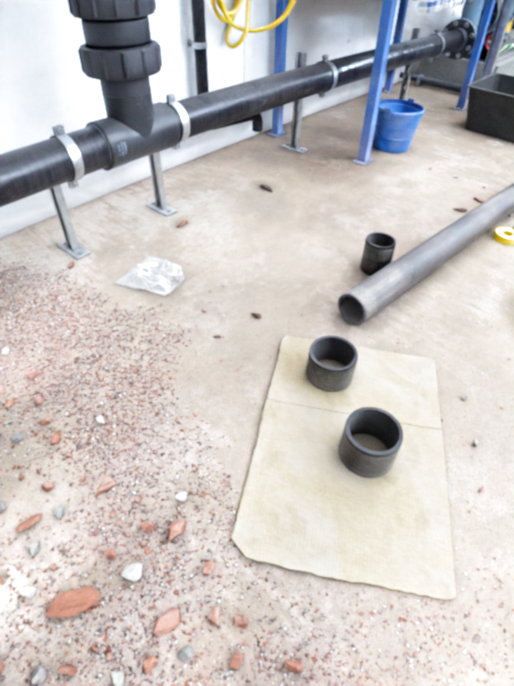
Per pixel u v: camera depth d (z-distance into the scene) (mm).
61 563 707
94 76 1034
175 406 946
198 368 1026
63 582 686
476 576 702
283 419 922
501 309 1204
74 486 807
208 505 787
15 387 974
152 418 922
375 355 1060
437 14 2976
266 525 758
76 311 1165
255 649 626
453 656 620
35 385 979
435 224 1539
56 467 834
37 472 822
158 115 1196
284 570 708
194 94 1757
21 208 1439
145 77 1091
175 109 1241
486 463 855
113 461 847
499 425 922
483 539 746
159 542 737
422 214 1590
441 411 947
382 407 948
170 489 808
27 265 1316
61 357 1043
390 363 1043
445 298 1234
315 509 781
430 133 2234
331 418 925
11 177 966
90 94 1432
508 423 926
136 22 981
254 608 666
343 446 825
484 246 1441
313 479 823
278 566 713
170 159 1825
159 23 1492
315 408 945
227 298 1215
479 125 2239
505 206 1495
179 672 602
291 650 626
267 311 1178
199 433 897
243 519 764
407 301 1220
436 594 678
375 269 1284
